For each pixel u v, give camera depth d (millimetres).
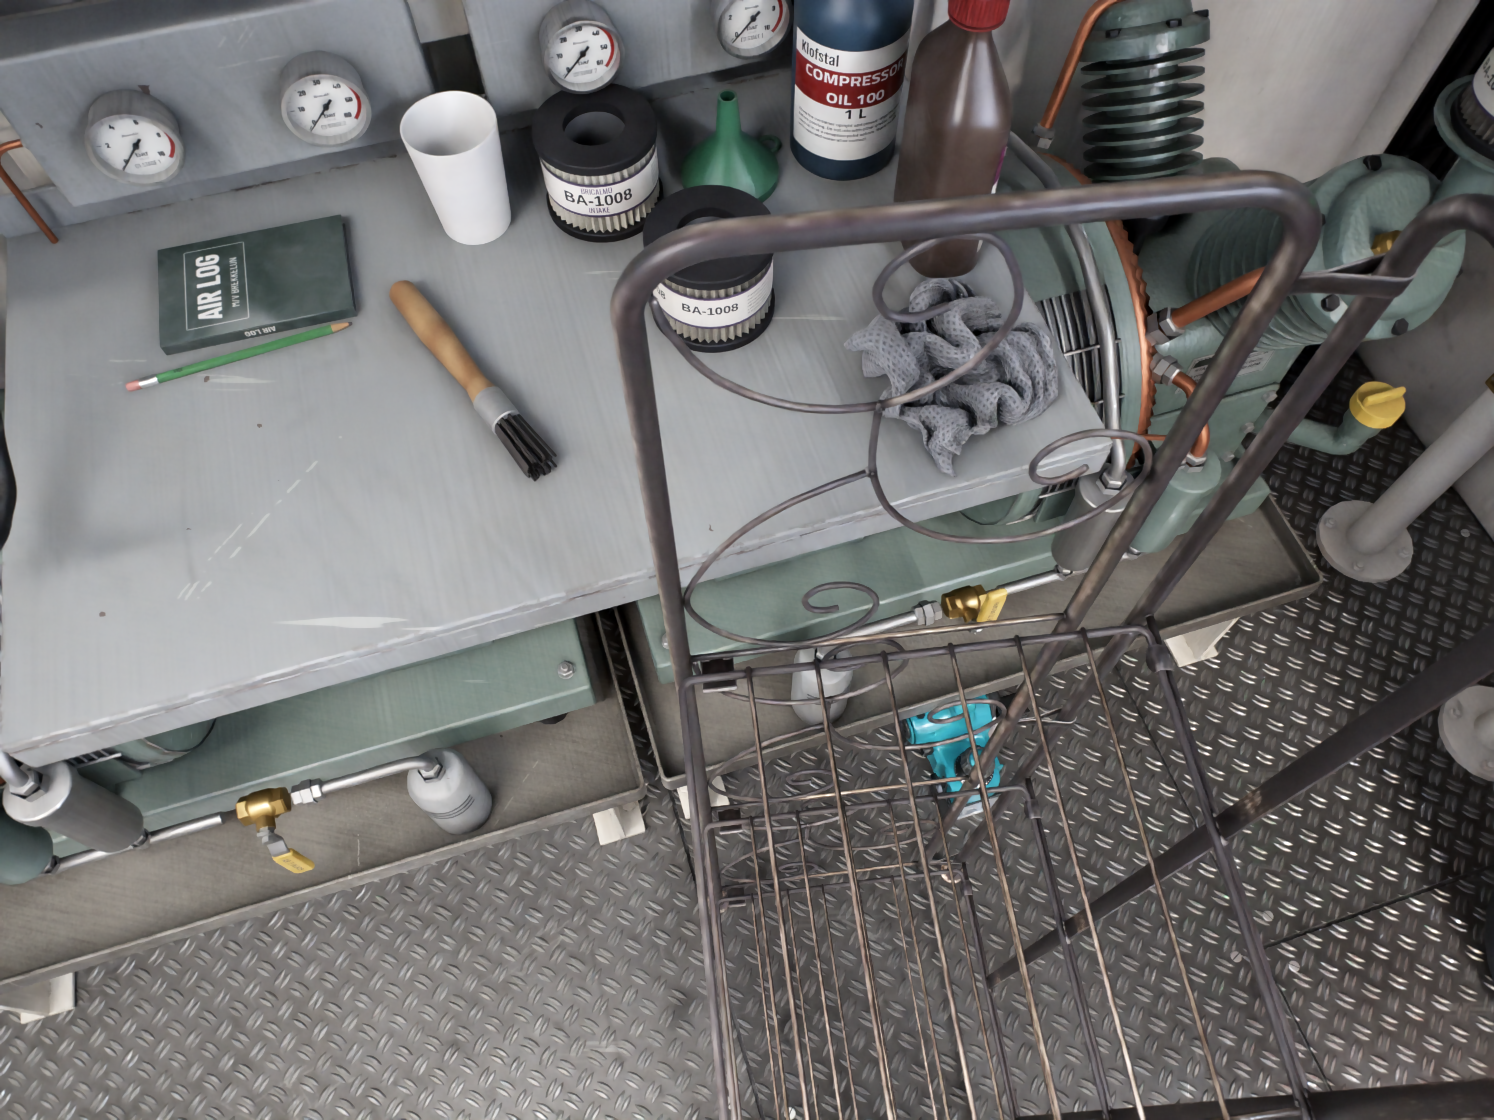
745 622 1339
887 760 1632
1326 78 1475
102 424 826
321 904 1538
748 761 1336
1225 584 1469
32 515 788
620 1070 1435
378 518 785
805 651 1275
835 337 862
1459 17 1388
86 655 736
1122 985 1482
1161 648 758
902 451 810
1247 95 1457
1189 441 569
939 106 761
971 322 836
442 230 918
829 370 846
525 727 1378
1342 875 1549
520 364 850
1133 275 1061
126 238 915
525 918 1527
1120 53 1092
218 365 847
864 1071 1433
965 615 1233
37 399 837
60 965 1214
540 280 891
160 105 802
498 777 1348
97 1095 1424
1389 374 1926
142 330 868
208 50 787
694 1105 1415
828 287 886
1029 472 589
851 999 1475
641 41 887
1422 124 1532
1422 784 1611
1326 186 958
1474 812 1591
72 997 1473
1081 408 828
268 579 762
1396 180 938
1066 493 1157
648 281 416
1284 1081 1425
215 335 851
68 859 1108
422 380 844
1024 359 822
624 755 1360
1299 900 1533
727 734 1372
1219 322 1128
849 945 1508
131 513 788
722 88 999
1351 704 1670
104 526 783
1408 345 1866
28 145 807
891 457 808
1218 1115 749
